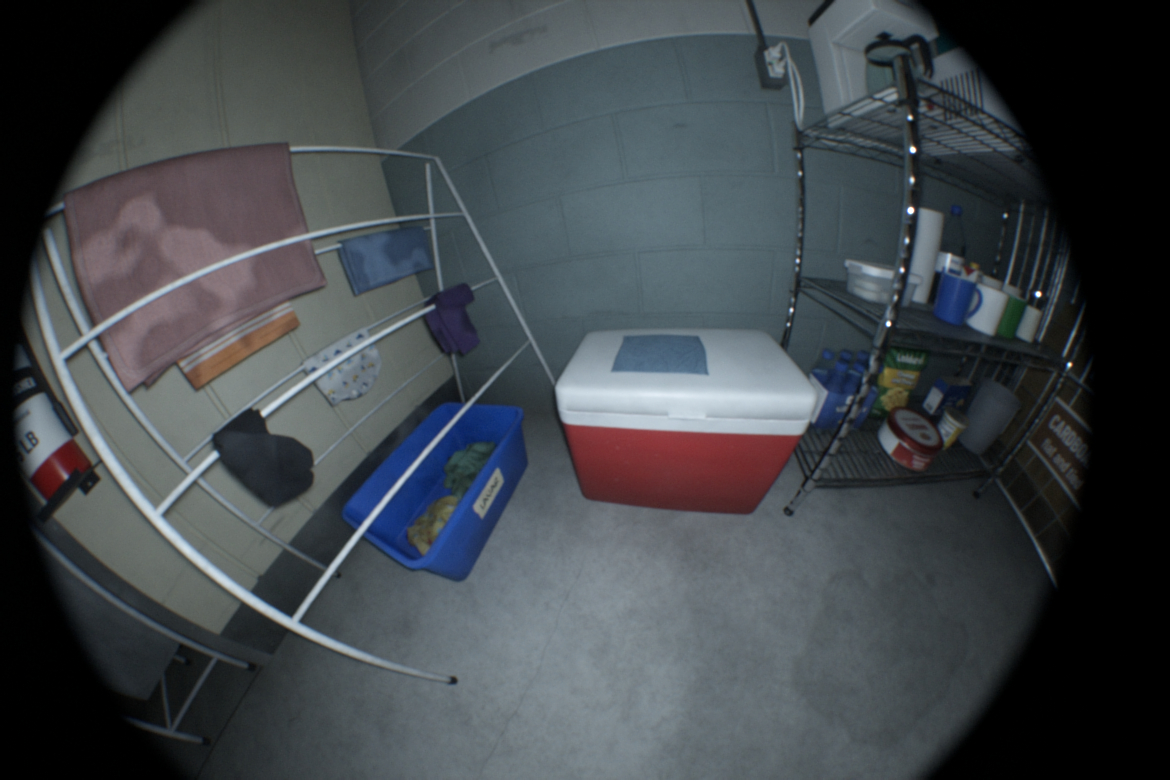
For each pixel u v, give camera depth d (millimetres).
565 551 595
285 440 245
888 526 318
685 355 513
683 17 187
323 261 568
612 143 480
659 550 540
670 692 274
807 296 514
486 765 187
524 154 557
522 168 586
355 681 307
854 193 294
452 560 502
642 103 388
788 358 422
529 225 693
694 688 266
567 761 193
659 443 491
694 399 407
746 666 264
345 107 425
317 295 573
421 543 584
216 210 144
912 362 316
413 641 418
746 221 483
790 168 349
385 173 676
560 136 501
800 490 447
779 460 408
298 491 265
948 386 299
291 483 254
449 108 492
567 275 757
